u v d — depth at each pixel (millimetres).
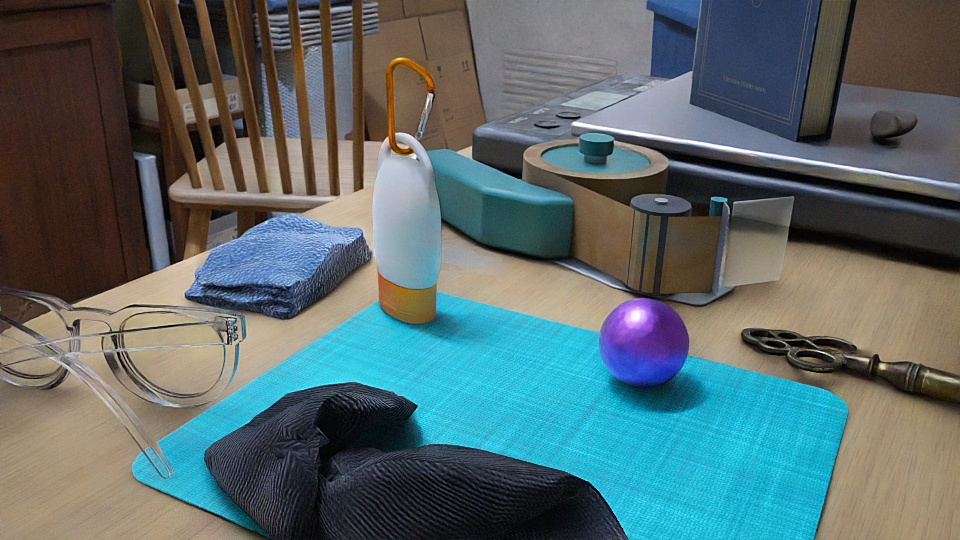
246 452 316
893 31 903
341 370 428
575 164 590
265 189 1569
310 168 1536
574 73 3272
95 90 1779
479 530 290
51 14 1656
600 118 688
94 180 1825
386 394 392
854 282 548
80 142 1777
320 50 2215
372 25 2390
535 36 3310
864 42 921
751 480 354
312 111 2259
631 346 397
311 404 316
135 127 2006
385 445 370
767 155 605
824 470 362
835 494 350
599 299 515
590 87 881
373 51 2817
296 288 485
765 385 424
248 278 485
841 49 621
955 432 393
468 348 452
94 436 374
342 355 441
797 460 368
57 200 1763
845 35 617
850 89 822
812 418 398
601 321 488
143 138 2311
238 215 1956
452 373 428
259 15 1367
